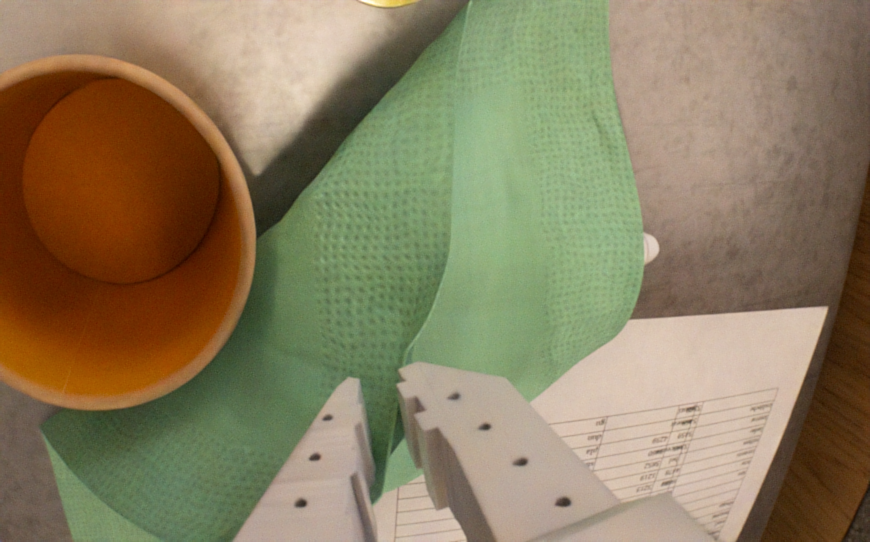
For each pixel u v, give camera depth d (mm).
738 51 198
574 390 225
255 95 151
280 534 74
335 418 98
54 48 126
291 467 87
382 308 125
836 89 222
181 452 121
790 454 302
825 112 223
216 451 121
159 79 95
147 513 109
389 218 122
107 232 143
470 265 164
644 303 222
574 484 79
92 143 134
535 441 88
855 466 307
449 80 120
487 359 174
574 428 232
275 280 128
